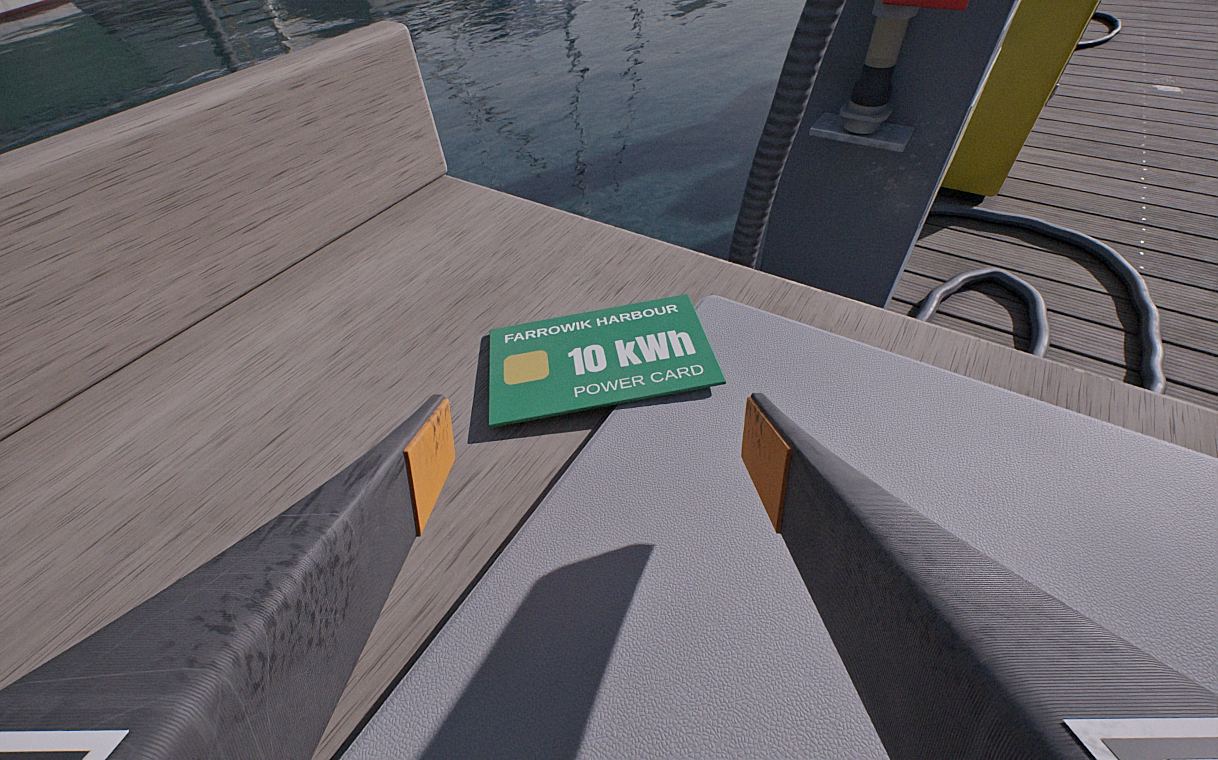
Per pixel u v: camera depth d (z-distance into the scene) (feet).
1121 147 6.605
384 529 0.335
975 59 2.398
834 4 1.757
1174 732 0.167
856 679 0.280
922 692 0.222
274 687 0.220
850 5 2.524
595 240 0.883
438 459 0.437
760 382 0.632
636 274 0.814
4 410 0.644
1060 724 0.170
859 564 0.275
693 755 0.391
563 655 0.442
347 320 0.779
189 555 0.539
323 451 0.619
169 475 0.608
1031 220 5.466
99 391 0.708
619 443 0.584
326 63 0.801
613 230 0.901
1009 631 0.206
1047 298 4.821
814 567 0.333
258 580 0.235
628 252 0.854
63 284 0.645
